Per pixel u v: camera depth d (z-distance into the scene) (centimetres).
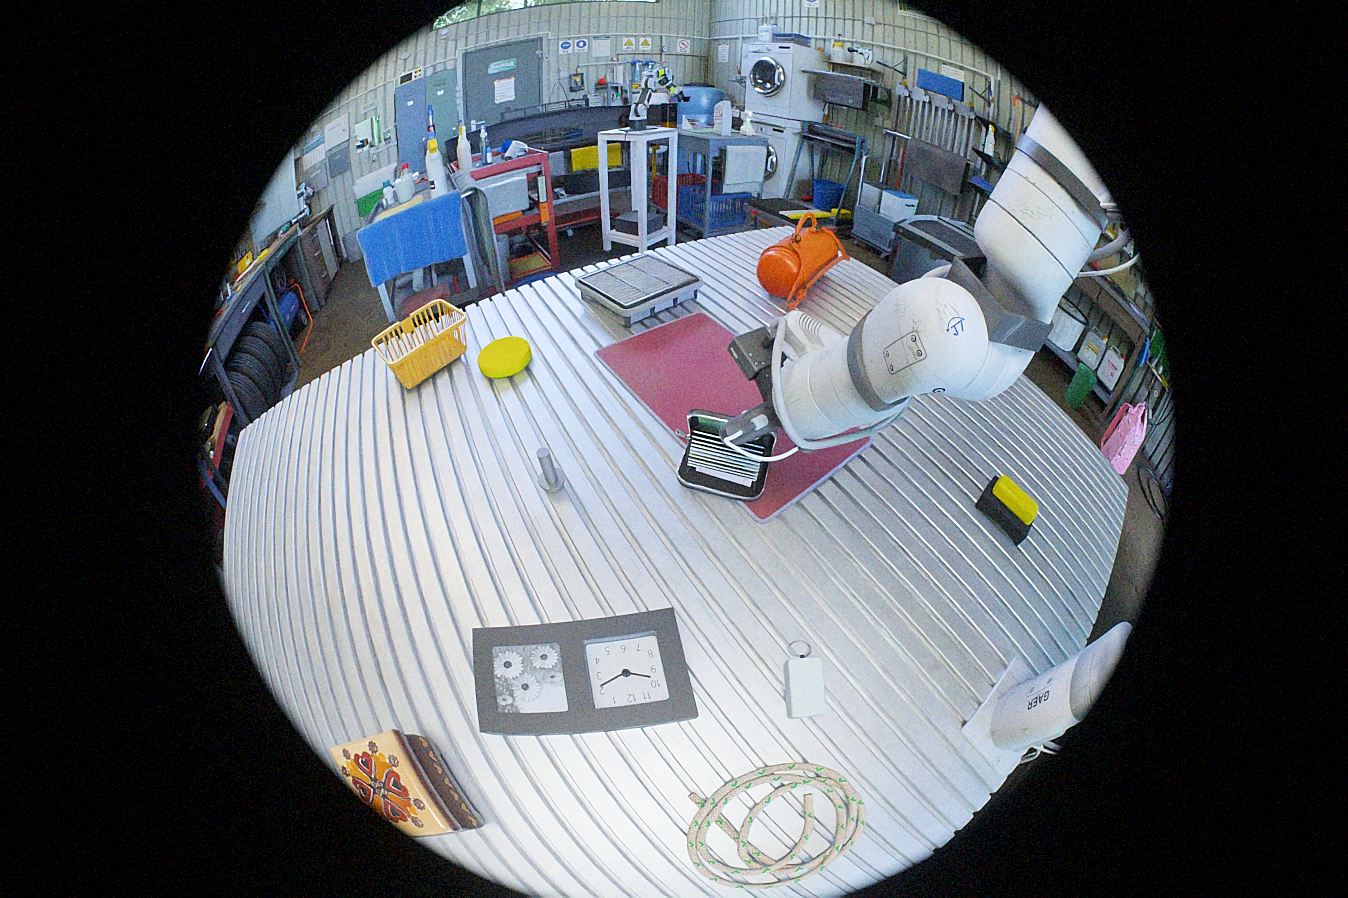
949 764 27.6
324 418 61.4
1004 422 64.2
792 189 352.3
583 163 254.6
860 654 38.8
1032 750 64.7
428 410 61.9
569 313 83.4
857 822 24.7
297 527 44.0
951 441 60.4
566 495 52.2
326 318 231.3
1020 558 45.2
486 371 66.2
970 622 40.2
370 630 36.5
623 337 75.4
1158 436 138.6
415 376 67.4
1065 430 63.8
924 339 19.9
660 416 61.6
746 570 46.1
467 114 297.3
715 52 356.8
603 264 97.0
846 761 31.1
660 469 55.5
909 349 21.0
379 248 91.0
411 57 195.6
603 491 53.4
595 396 64.8
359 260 311.0
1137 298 129.4
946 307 18.8
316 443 55.8
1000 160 178.9
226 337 88.3
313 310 241.6
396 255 96.8
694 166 283.6
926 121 220.2
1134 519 122.8
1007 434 62.1
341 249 307.0
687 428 60.1
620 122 268.7
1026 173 12.6
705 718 34.7
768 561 46.9
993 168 199.8
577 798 27.9
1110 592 99.1
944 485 54.4
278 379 146.8
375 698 30.7
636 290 79.2
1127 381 163.3
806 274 80.9
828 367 30.4
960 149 215.4
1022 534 45.1
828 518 50.9
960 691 34.0
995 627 38.8
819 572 45.8
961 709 32.3
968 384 20.9
